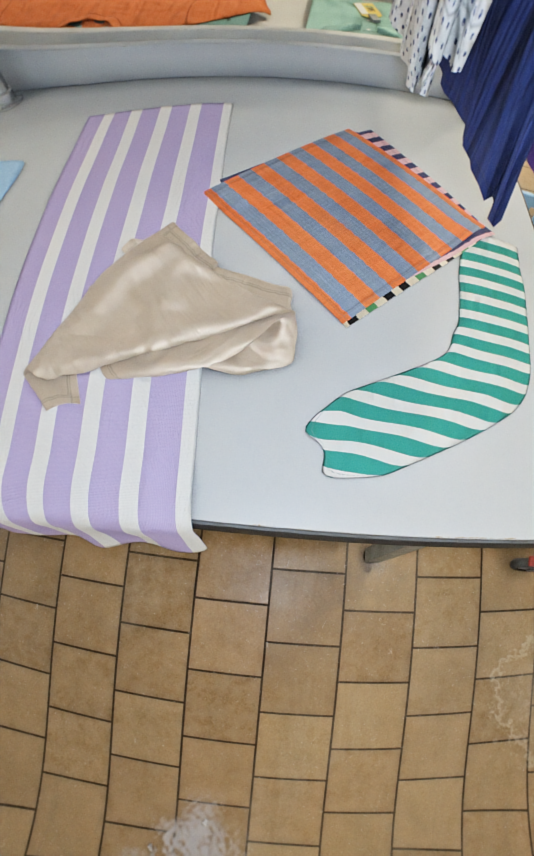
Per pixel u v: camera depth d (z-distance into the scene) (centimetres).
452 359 46.2
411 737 108.2
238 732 108.7
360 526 40.6
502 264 51.1
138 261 46.6
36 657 113.1
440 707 111.3
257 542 127.7
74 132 60.7
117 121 60.7
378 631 119.4
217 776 103.7
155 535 42.0
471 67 36.2
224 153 57.4
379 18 72.9
